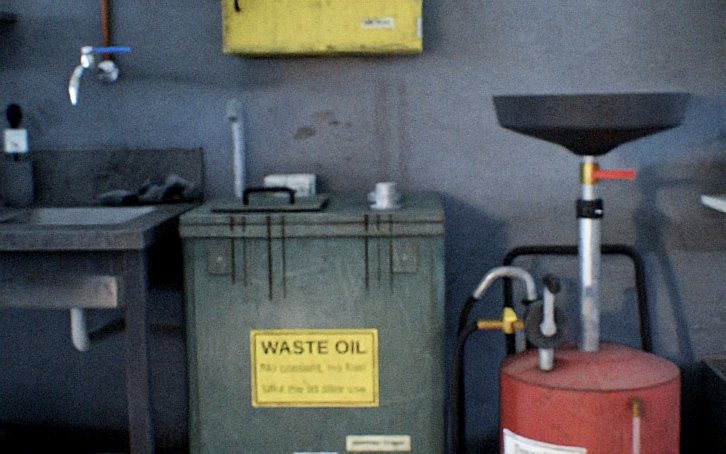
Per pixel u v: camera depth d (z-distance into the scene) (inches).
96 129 109.34
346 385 88.96
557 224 108.44
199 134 108.95
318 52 99.77
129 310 87.43
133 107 108.93
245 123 108.64
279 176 103.72
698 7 105.51
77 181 109.29
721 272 108.28
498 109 86.35
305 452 89.76
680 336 109.17
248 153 108.96
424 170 108.40
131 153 108.74
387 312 88.16
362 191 108.90
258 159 108.98
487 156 107.98
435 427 88.94
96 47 108.42
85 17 108.13
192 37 107.91
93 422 112.77
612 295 109.00
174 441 112.63
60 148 109.01
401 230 87.21
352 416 89.25
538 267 109.00
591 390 83.04
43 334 111.94
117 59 108.46
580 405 83.15
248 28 99.06
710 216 107.71
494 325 85.52
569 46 106.45
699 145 106.98
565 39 106.39
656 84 106.50
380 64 107.42
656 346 109.39
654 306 108.94
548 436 84.54
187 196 107.47
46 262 87.49
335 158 108.64
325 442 89.59
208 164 109.25
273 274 88.21
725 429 99.64
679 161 107.24
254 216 87.74
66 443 113.14
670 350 109.37
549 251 98.49
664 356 109.46
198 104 108.62
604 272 108.78
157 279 101.79
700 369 109.46
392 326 88.27
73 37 108.41
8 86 109.23
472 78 107.19
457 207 108.67
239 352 89.05
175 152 108.55
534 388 85.02
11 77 109.12
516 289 109.34
